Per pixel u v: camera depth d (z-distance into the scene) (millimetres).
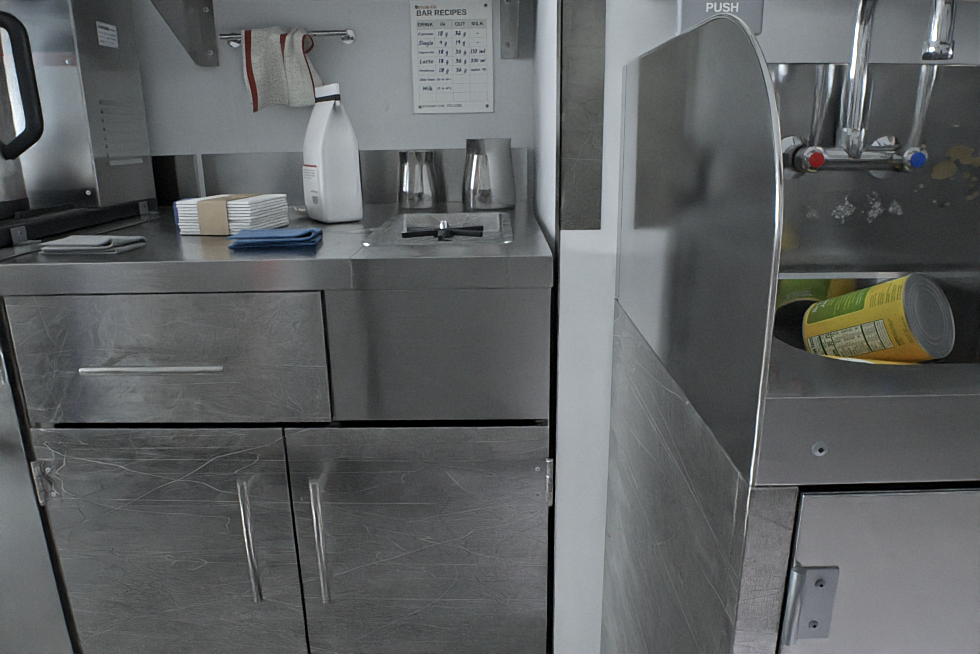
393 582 846
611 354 804
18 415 811
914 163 650
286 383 775
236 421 788
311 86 1193
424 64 1247
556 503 857
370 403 785
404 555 835
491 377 774
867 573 376
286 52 1178
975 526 367
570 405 822
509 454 796
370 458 799
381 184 1299
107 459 804
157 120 1283
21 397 817
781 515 367
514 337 761
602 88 720
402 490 811
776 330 679
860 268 684
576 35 706
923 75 628
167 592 856
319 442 795
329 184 998
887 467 358
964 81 686
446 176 1294
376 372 774
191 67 1256
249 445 797
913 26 700
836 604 382
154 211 1223
